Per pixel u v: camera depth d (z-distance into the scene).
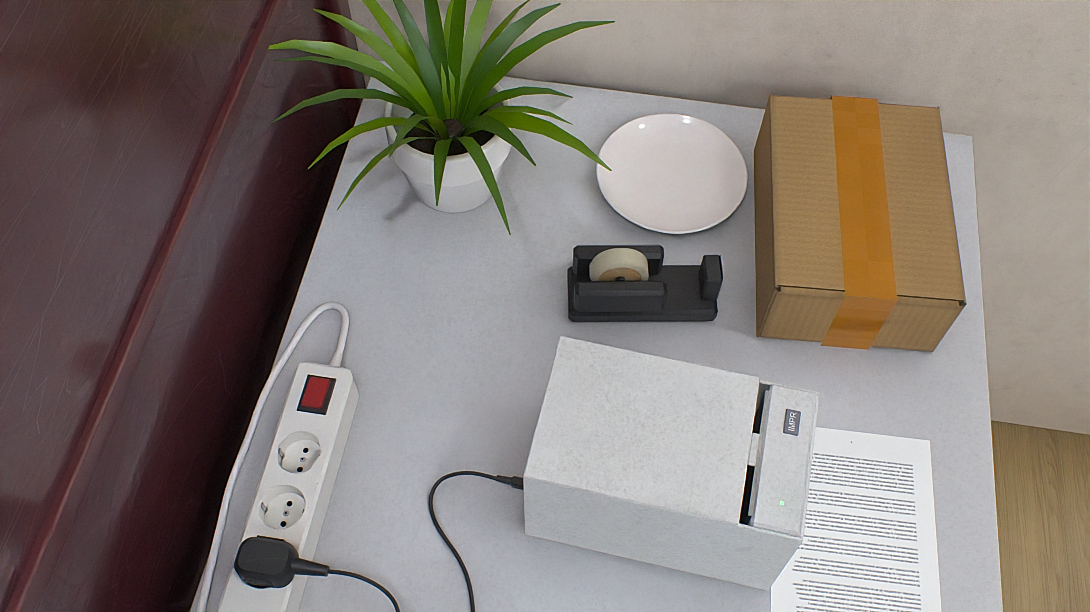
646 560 0.907
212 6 0.870
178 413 0.920
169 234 0.848
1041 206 1.301
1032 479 1.745
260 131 1.018
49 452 0.715
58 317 0.702
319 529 0.923
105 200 0.742
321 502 0.916
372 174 1.136
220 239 0.958
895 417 0.990
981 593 0.904
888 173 1.022
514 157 1.150
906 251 0.975
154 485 0.892
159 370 0.869
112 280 0.768
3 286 0.635
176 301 0.883
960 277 0.960
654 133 1.157
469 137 0.998
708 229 1.102
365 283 1.063
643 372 0.850
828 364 1.019
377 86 1.203
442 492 0.948
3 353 0.645
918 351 1.027
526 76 1.252
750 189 1.130
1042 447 1.775
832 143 1.042
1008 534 1.695
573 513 0.848
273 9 0.985
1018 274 1.429
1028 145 1.213
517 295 1.057
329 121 1.231
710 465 0.808
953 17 1.073
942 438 0.979
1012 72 1.123
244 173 0.992
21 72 0.622
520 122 0.971
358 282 1.064
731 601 0.898
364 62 0.995
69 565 0.765
